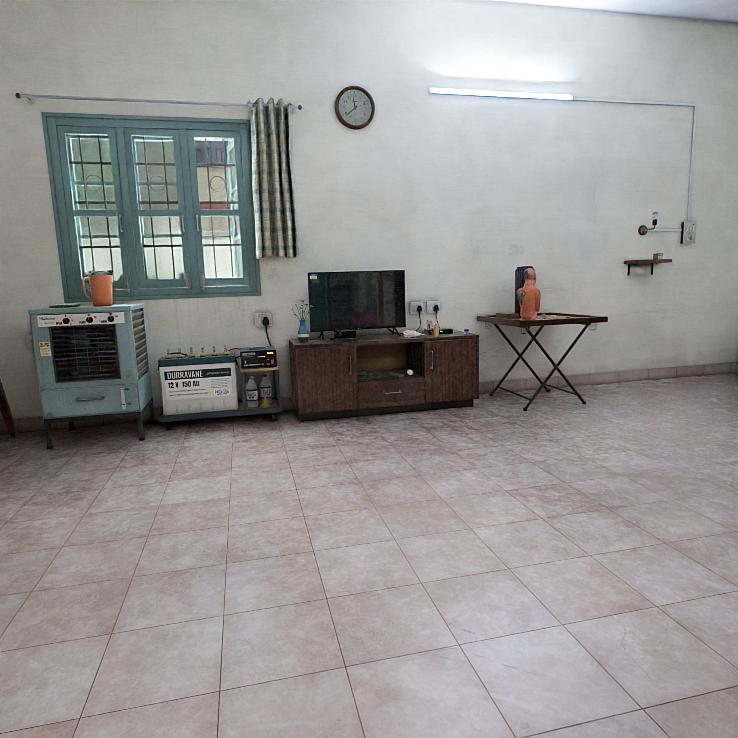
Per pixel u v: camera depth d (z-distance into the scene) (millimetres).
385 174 4041
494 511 2205
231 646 1427
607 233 4544
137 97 3587
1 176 3477
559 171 4359
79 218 3636
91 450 3239
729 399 4008
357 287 3946
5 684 1314
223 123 3735
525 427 3433
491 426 3482
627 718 1154
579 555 1835
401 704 1212
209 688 1279
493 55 4093
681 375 4926
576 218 4457
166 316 3836
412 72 3974
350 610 1567
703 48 4489
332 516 2207
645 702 1195
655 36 4374
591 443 3060
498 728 1139
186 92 3649
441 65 4015
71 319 3217
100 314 3250
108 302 3322
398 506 2285
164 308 3825
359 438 3308
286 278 3989
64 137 3530
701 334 4921
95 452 3196
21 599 1679
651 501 2252
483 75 4098
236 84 3713
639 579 1679
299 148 3872
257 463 2901
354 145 3957
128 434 3574
